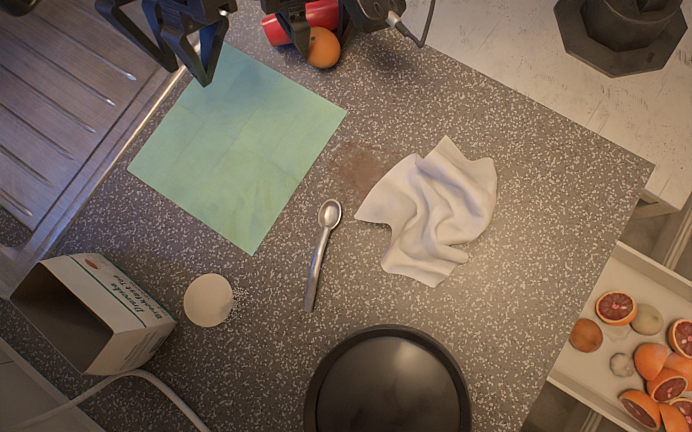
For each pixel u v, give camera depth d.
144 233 0.467
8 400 0.387
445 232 0.406
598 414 1.081
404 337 0.411
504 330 0.422
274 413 0.417
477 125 0.472
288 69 0.502
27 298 0.402
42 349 0.445
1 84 0.528
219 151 0.481
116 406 0.427
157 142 0.490
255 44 0.513
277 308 0.440
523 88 0.608
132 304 0.409
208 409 0.422
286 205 0.465
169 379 0.430
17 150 0.505
